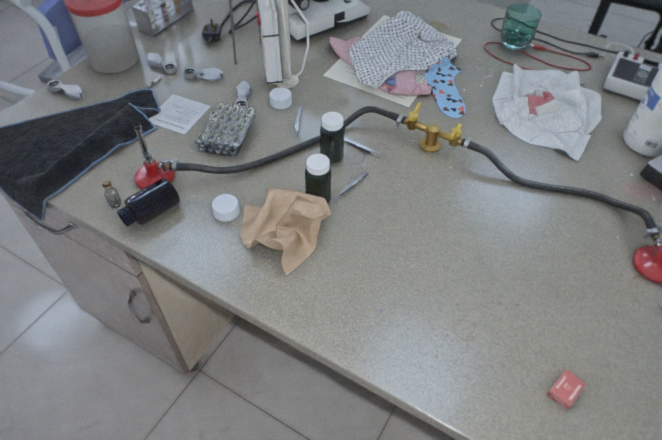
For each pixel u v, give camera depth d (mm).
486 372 857
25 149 1164
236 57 1365
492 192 1104
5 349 1786
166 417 1650
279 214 1033
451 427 802
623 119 1255
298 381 1726
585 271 982
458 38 1461
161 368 1750
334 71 1360
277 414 1659
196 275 968
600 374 857
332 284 959
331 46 1406
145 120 1214
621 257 1003
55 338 1813
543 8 3201
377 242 1020
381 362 866
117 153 1165
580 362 870
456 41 1452
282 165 1147
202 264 984
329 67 1372
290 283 960
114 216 1053
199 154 1166
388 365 863
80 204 1072
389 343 888
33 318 1860
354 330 902
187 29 1477
